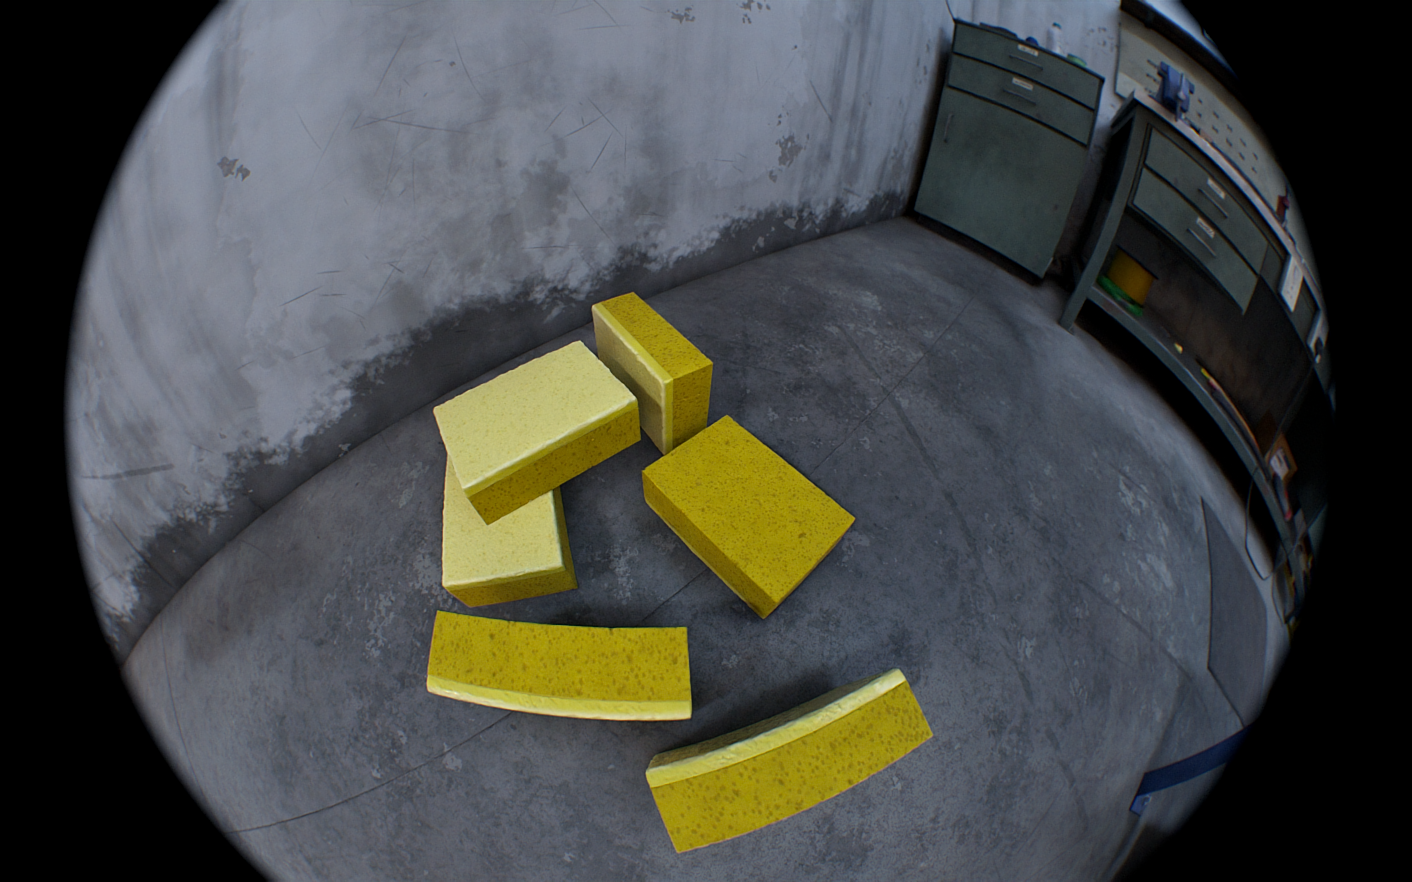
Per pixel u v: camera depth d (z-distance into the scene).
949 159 1.101
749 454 0.433
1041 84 0.668
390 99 0.253
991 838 0.154
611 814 0.222
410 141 0.309
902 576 0.401
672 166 0.611
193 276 0.151
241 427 0.288
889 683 0.218
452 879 0.123
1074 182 0.766
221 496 0.275
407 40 0.212
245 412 0.289
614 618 0.362
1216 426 0.708
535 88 0.373
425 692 0.272
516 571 0.322
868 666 0.331
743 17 0.461
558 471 0.376
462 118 0.337
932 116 1.127
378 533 0.385
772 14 0.483
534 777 0.237
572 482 0.471
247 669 0.188
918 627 0.357
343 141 0.243
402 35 0.202
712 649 0.346
